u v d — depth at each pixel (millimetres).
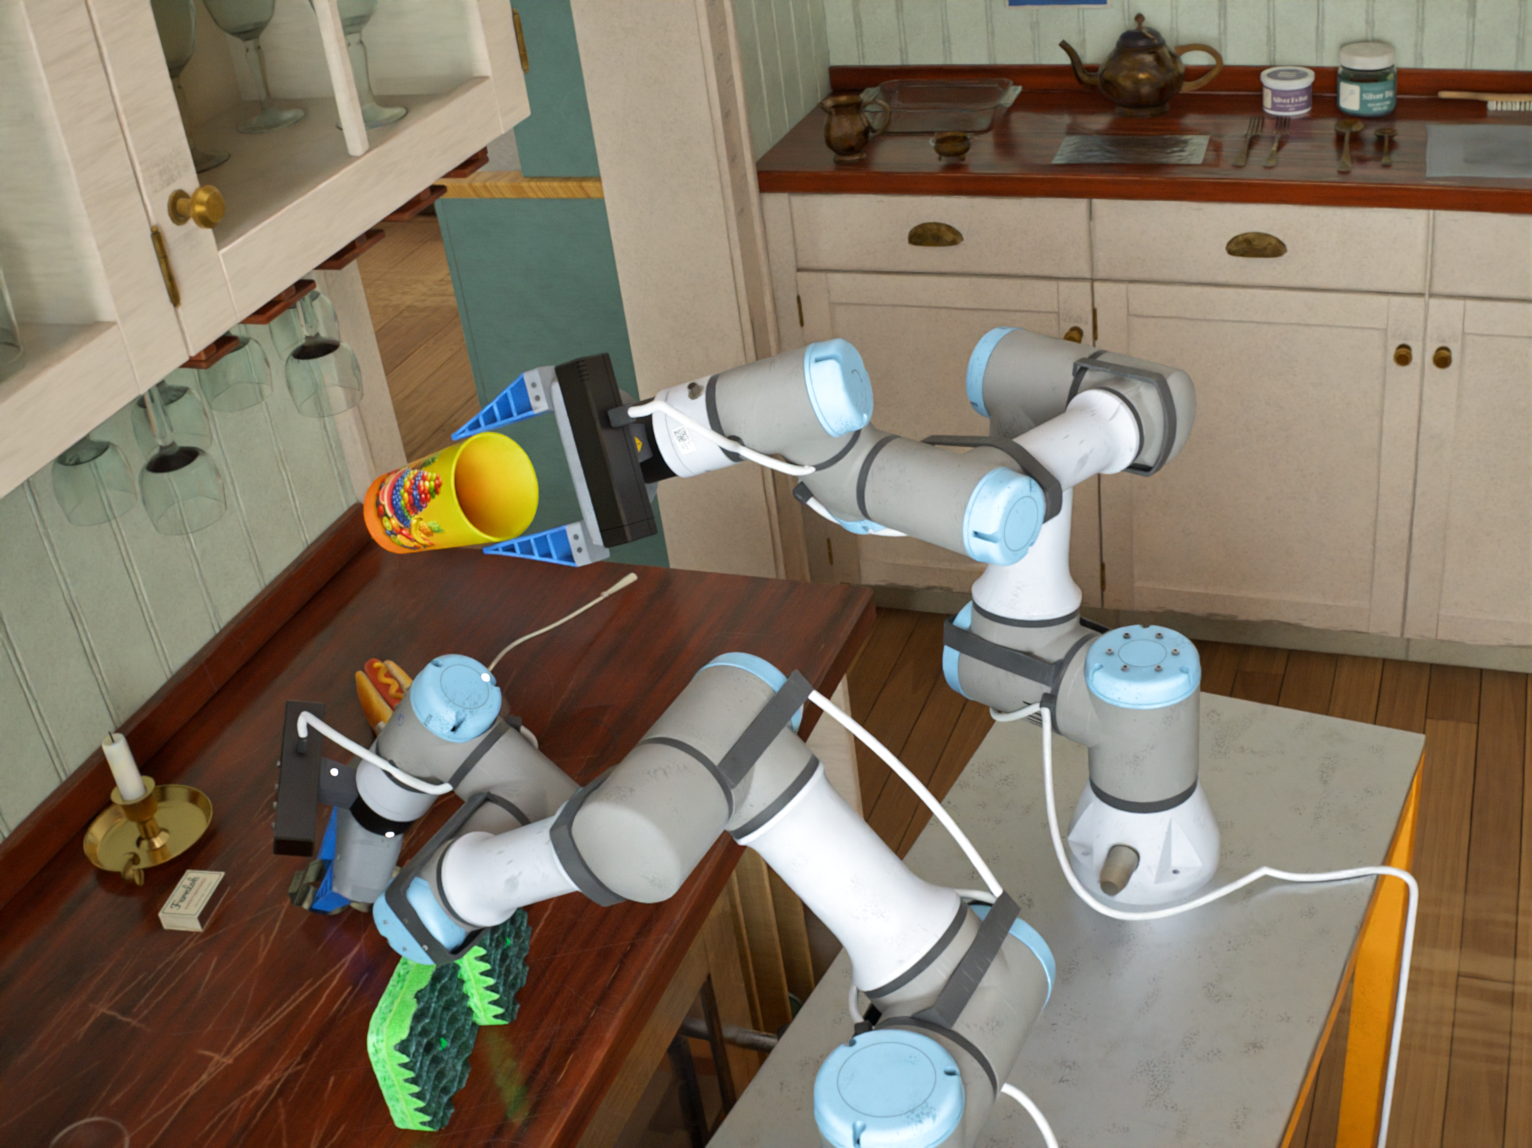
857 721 3100
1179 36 2949
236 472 1760
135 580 1634
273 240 1272
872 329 2993
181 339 1189
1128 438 1251
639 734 1592
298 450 1853
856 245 2907
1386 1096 1546
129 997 1368
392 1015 1171
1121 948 1380
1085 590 3111
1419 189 2500
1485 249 2528
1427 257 2582
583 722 1618
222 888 1461
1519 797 2703
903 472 1171
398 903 1139
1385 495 2801
